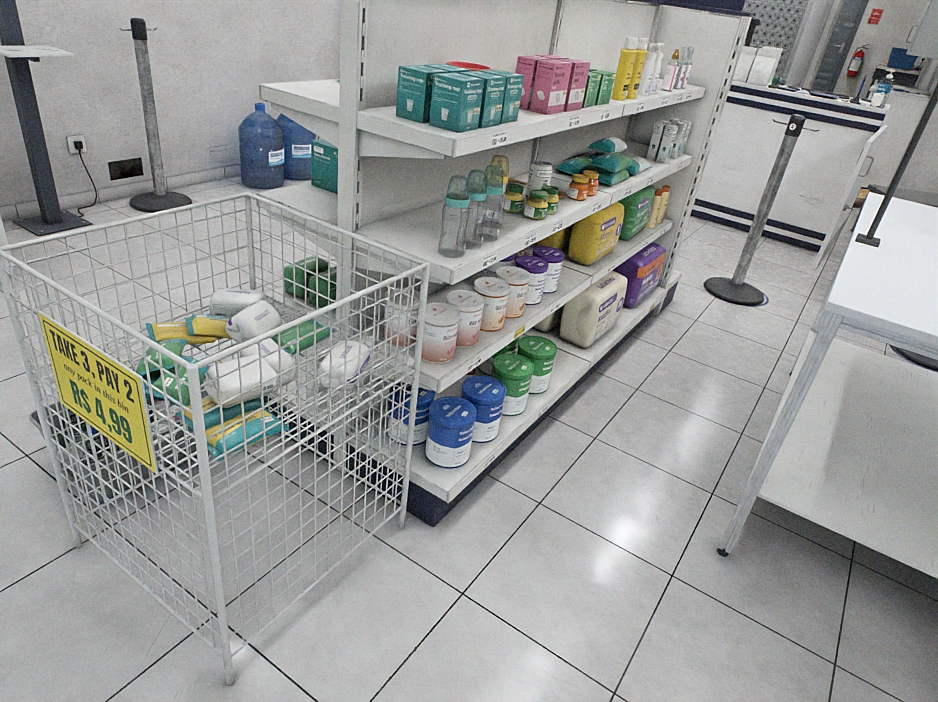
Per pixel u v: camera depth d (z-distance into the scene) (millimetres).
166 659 1328
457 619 1494
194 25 3516
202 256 3019
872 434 1982
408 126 1288
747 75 4115
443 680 1362
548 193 1743
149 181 3632
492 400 1759
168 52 3452
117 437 1132
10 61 2720
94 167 3355
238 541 1611
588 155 2468
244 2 3713
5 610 1377
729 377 2639
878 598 1708
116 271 2783
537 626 1505
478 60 1665
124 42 3245
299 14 4059
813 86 11064
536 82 1571
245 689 1294
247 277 2888
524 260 1908
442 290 1936
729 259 3893
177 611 1324
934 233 1956
